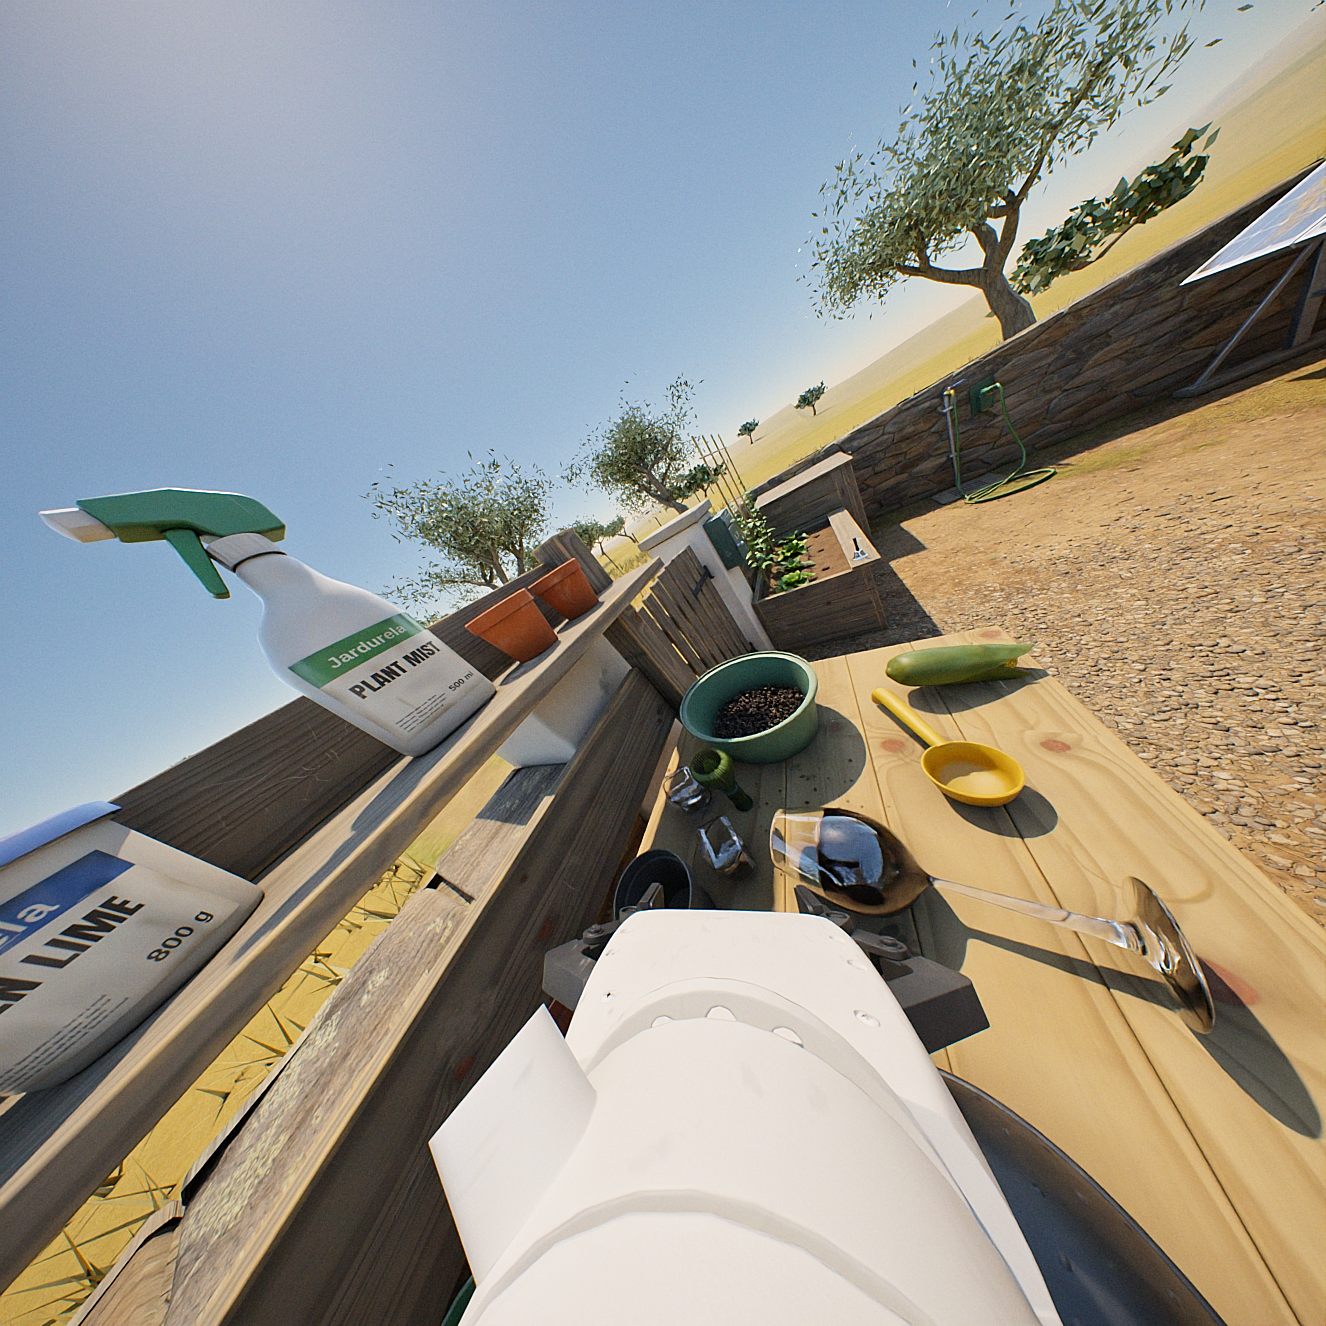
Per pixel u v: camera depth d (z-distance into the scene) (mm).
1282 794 660
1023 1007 206
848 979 87
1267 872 601
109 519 178
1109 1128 166
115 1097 106
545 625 379
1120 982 196
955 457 2584
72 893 132
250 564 215
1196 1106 160
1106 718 914
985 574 1658
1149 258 1850
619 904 335
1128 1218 132
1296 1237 132
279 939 140
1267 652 848
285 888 180
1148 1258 115
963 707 385
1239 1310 128
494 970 331
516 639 354
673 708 758
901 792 345
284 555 231
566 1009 288
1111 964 202
